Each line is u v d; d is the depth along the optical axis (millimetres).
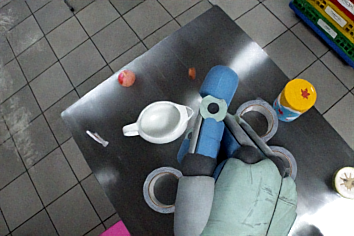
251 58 706
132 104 708
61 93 1769
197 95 694
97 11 1939
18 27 2001
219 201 105
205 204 107
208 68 712
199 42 739
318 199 582
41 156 1652
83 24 1919
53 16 1984
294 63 1631
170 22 1827
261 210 104
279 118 642
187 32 753
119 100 716
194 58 726
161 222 612
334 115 1504
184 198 111
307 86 546
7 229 1537
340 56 1607
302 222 572
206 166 115
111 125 698
